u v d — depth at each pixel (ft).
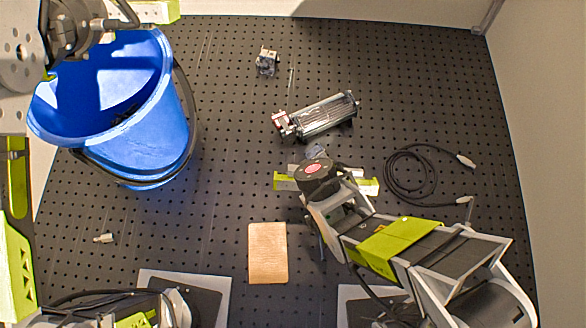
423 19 3.129
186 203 2.484
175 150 2.363
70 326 0.902
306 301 2.206
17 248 0.696
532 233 2.315
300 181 1.711
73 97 2.272
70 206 2.473
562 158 2.047
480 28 3.114
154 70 2.408
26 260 0.727
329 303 2.199
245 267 2.298
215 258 2.323
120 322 1.162
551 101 2.174
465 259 0.866
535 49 2.350
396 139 2.683
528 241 2.336
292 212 2.453
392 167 2.566
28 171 0.757
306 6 3.110
